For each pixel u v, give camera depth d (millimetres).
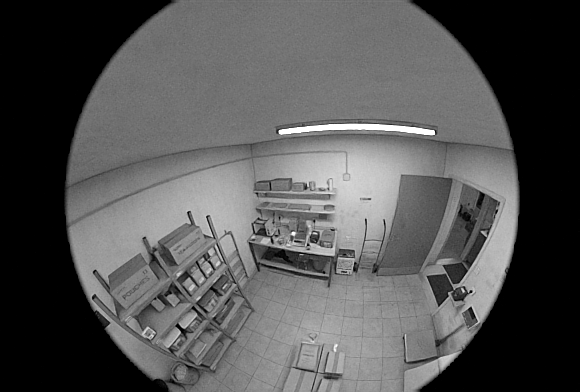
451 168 1252
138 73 79
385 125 724
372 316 1524
